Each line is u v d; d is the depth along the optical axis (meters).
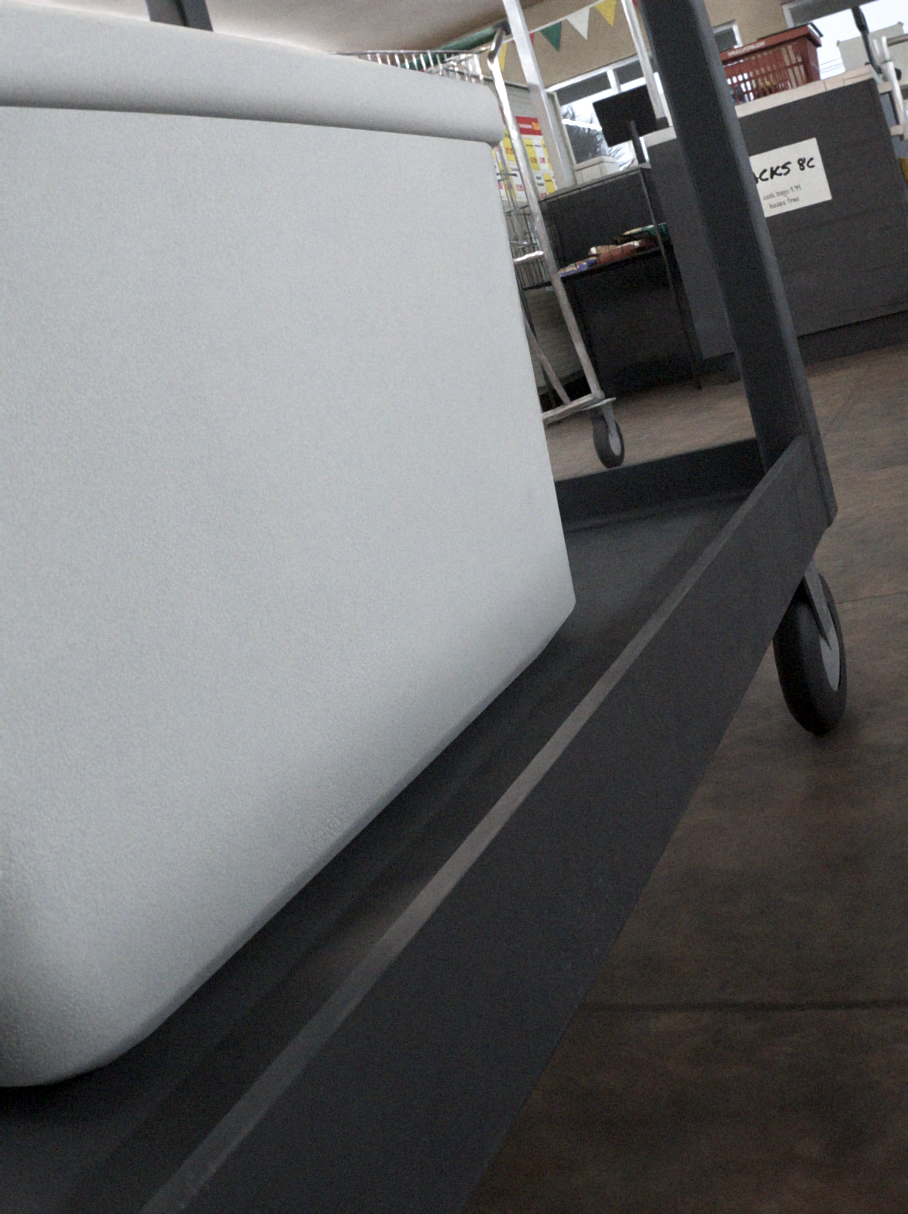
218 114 0.334
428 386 0.438
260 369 0.340
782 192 3.281
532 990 0.265
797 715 0.739
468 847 0.259
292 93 0.366
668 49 0.685
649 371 4.218
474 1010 0.240
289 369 0.354
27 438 0.252
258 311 0.342
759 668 0.944
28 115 0.258
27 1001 0.235
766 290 0.705
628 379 4.260
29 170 0.258
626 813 0.338
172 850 0.279
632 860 0.336
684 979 0.533
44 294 0.260
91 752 0.259
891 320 3.287
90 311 0.275
